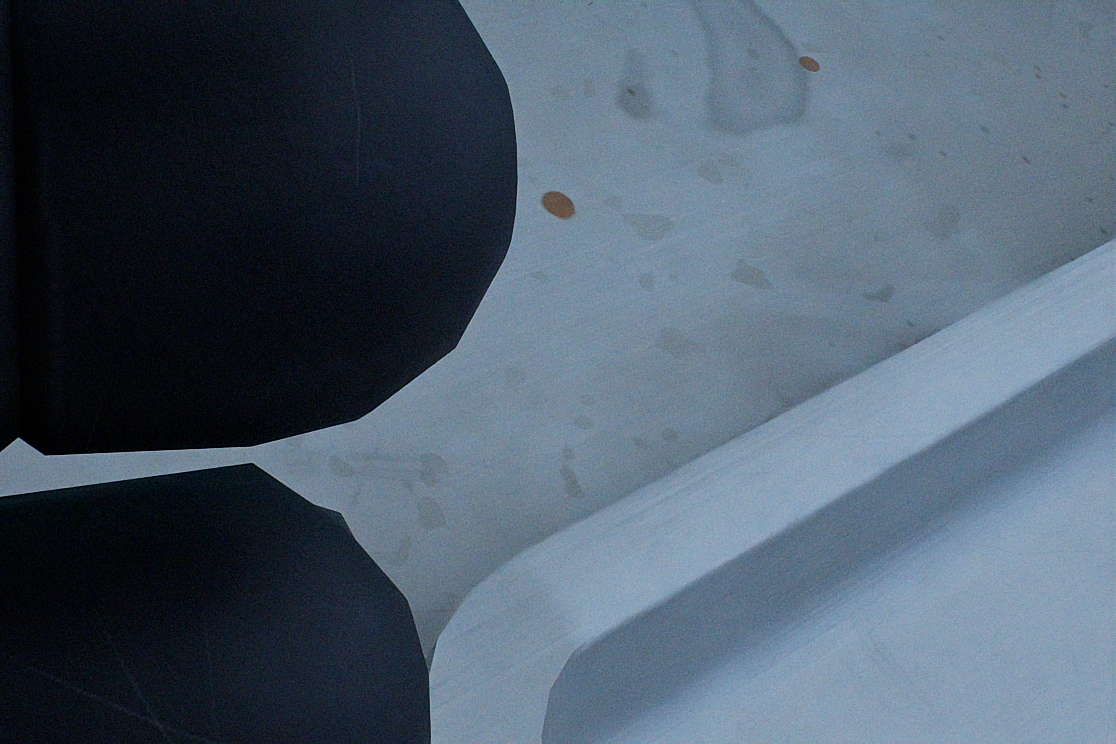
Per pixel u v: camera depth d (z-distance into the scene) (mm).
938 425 262
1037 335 280
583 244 294
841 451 254
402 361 83
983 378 271
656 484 240
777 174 318
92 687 90
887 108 338
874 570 266
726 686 250
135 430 82
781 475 248
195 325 78
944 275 318
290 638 93
